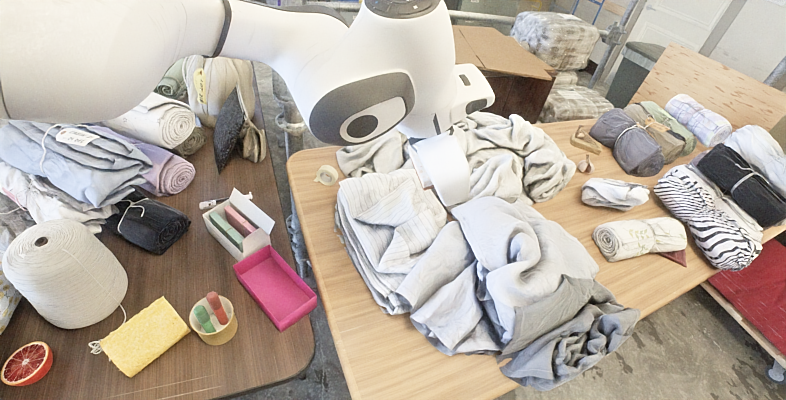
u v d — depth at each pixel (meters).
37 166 0.615
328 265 0.753
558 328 0.610
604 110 1.844
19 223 0.646
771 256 1.362
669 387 1.375
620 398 1.323
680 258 0.905
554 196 1.039
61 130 0.619
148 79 0.223
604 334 0.615
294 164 0.982
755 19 2.600
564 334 0.612
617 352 1.482
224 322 0.636
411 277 0.635
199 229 0.805
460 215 0.760
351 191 0.797
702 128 1.290
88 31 0.171
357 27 0.302
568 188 1.080
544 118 1.842
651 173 1.195
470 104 0.413
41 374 0.496
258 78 2.914
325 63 0.316
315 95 0.314
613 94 2.698
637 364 1.445
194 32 0.287
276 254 0.742
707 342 1.566
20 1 0.148
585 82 4.027
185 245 0.765
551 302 0.575
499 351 0.656
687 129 1.360
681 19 3.160
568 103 1.778
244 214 0.789
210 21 0.294
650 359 1.469
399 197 0.823
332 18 0.369
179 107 0.788
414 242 0.730
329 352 1.341
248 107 1.125
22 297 0.607
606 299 0.660
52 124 0.664
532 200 1.004
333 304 0.687
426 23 0.290
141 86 0.218
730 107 1.700
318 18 0.359
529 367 0.582
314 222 0.837
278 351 0.628
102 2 0.176
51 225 0.542
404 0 0.292
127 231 0.709
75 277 0.527
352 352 0.620
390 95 0.319
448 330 0.618
